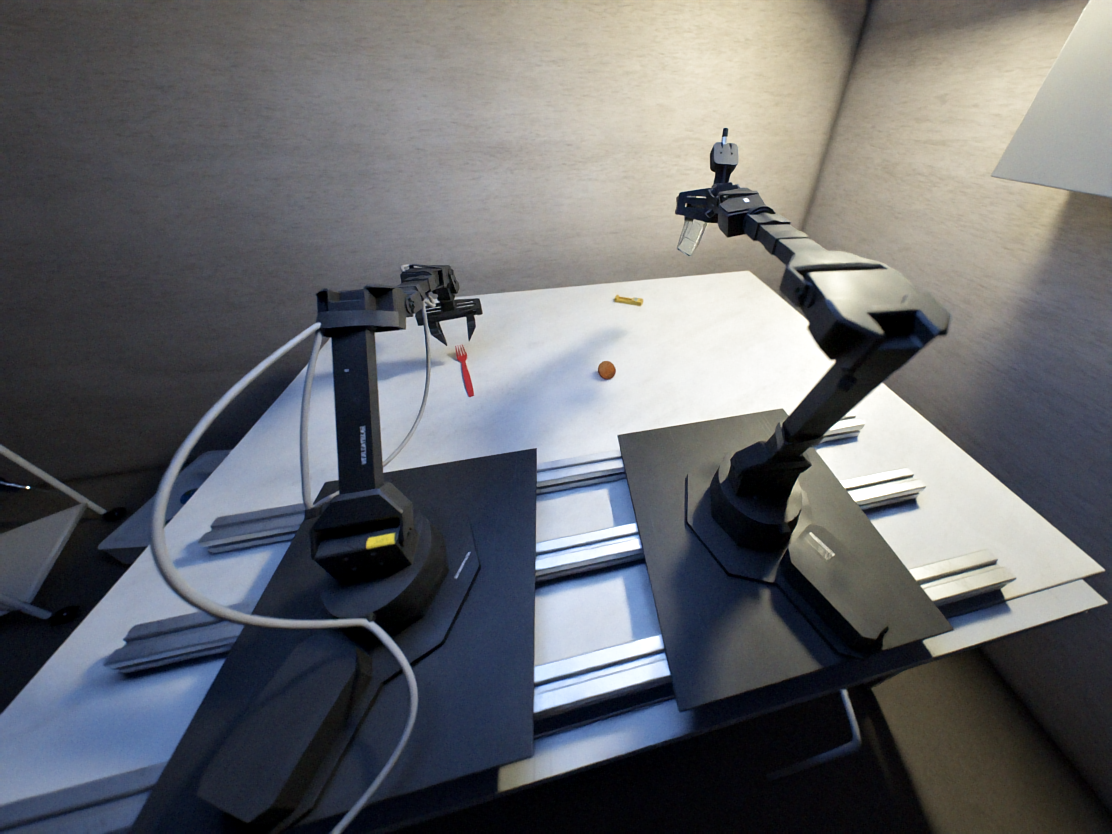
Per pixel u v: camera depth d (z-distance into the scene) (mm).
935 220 1068
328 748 353
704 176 1403
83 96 933
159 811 330
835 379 318
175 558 551
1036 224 848
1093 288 769
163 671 443
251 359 1432
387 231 1272
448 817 833
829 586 436
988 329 967
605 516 604
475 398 842
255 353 1421
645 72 1167
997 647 1032
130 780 348
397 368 936
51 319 1204
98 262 1142
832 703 988
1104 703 824
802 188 1523
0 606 1065
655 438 688
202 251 1186
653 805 846
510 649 426
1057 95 620
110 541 1208
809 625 444
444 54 1037
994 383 967
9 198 1013
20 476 1506
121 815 331
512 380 895
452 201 1262
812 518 548
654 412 803
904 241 1169
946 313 274
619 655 425
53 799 339
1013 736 936
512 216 1334
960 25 952
